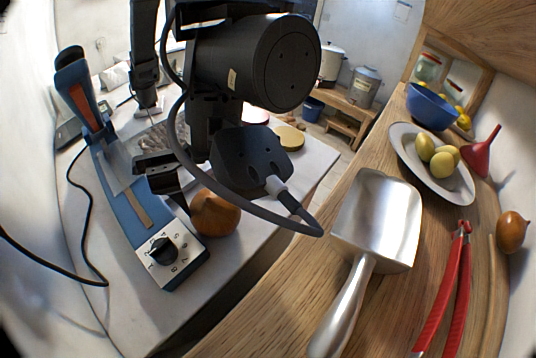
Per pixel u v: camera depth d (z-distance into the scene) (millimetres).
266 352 95
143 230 216
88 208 234
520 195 169
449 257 145
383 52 1467
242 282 405
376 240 160
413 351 81
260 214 79
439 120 314
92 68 1007
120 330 135
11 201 69
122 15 936
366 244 160
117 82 560
